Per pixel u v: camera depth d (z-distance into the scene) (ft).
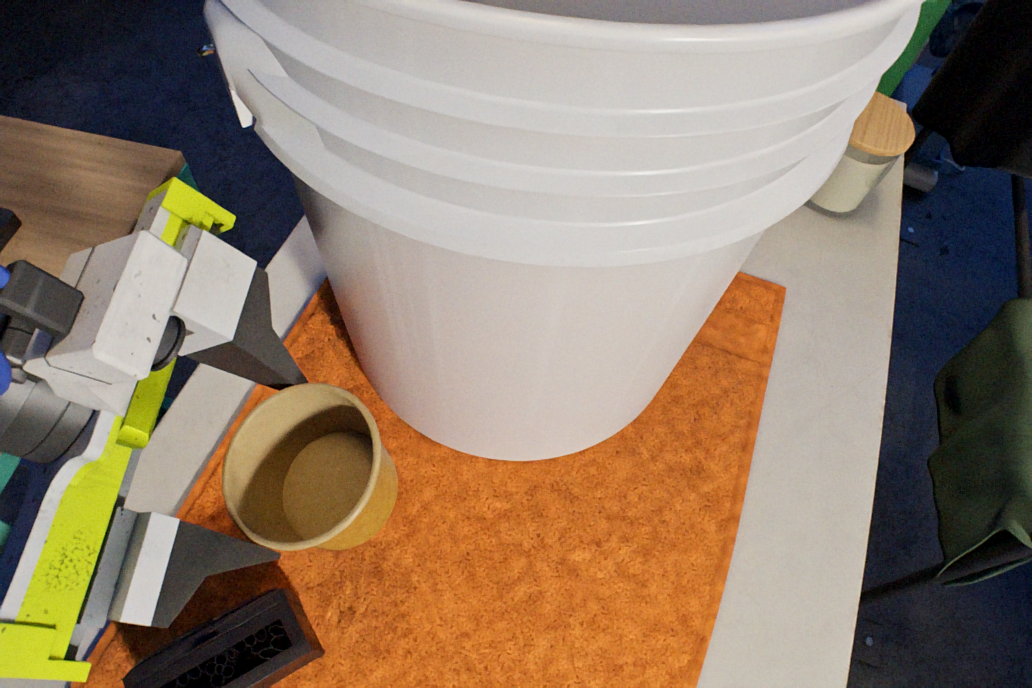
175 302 0.829
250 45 0.761
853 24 0.587
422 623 1.408
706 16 1.375
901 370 5.127
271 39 0.674
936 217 6.016
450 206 0.796
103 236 1.839
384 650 1.373
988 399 2.923
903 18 0.781
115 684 1.290
